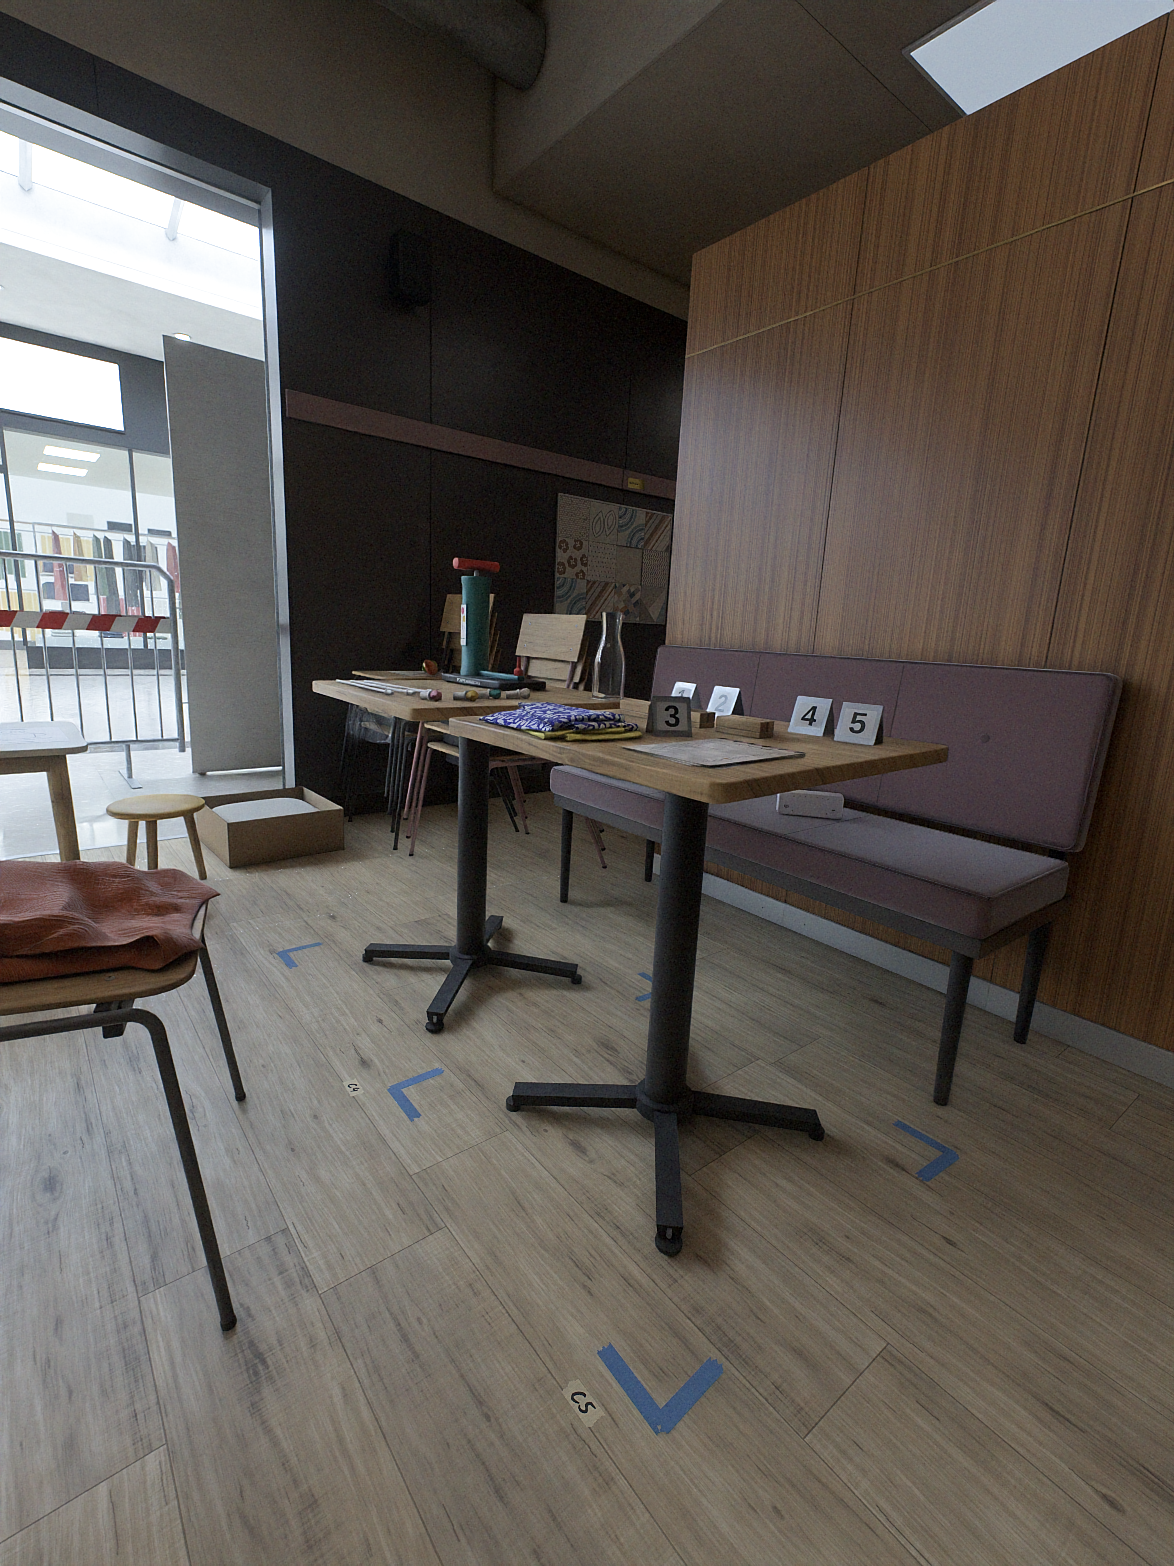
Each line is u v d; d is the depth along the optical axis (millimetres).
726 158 2922
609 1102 1338
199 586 3840
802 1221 1143
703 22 2295
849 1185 1223
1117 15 2203
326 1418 835
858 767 992
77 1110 1317
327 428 2970
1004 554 1710
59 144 2609
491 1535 738
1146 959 1566
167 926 987
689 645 2508
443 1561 717
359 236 2917
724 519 2342
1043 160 1590
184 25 2471
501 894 2450
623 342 3799
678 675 2444
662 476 4134
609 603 4049
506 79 2922
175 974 899
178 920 1039
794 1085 1485
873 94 2558
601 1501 770
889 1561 735
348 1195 1150
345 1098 1378
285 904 2280
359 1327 940
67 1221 1083
